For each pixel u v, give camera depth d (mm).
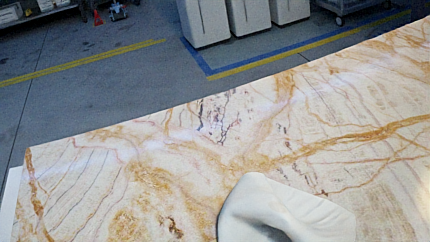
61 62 3087
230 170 475
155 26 3332
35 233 445
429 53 567
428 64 539
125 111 2104
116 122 2018
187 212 426
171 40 2928
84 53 3149
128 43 3106
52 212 479
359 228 322
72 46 3398
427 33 630
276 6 2533
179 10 2709
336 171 410
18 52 3654
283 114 555
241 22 2542
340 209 353
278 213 327
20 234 448
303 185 409
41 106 2418
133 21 3631
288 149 478
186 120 616
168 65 2523
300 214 369
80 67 2882
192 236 388
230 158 498
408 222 302
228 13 2637
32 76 2955
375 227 315
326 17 2559
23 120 2291
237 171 469
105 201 480
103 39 3360
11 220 481
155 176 505
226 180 460
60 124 2140
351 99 532
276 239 348
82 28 3851
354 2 2299
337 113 513
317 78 618
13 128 2222
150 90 2262
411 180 349
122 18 3818
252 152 496
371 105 501
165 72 2437
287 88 618
